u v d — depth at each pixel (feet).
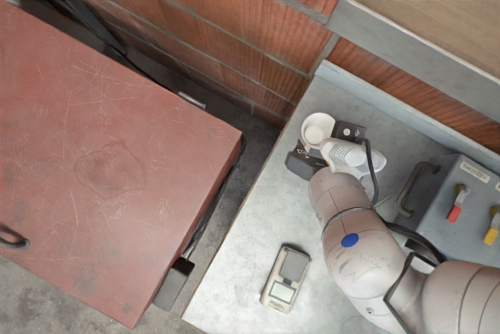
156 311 4.959
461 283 0.720
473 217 1.795
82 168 2.075
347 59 2.013
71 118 2.087
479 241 1.790
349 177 1.362
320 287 2.119
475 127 1.974
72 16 5.126
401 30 0.434
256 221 2.134
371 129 2.156
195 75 4.544
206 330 2.109
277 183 2.143
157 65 5.097
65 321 4.955
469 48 0.445
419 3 0.447
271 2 1.867
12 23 2.110
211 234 5.001
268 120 4.784
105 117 2.087
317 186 1.394
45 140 2.082
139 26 3.756
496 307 0.647
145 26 3.596
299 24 1.927
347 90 2.131
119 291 2.047
